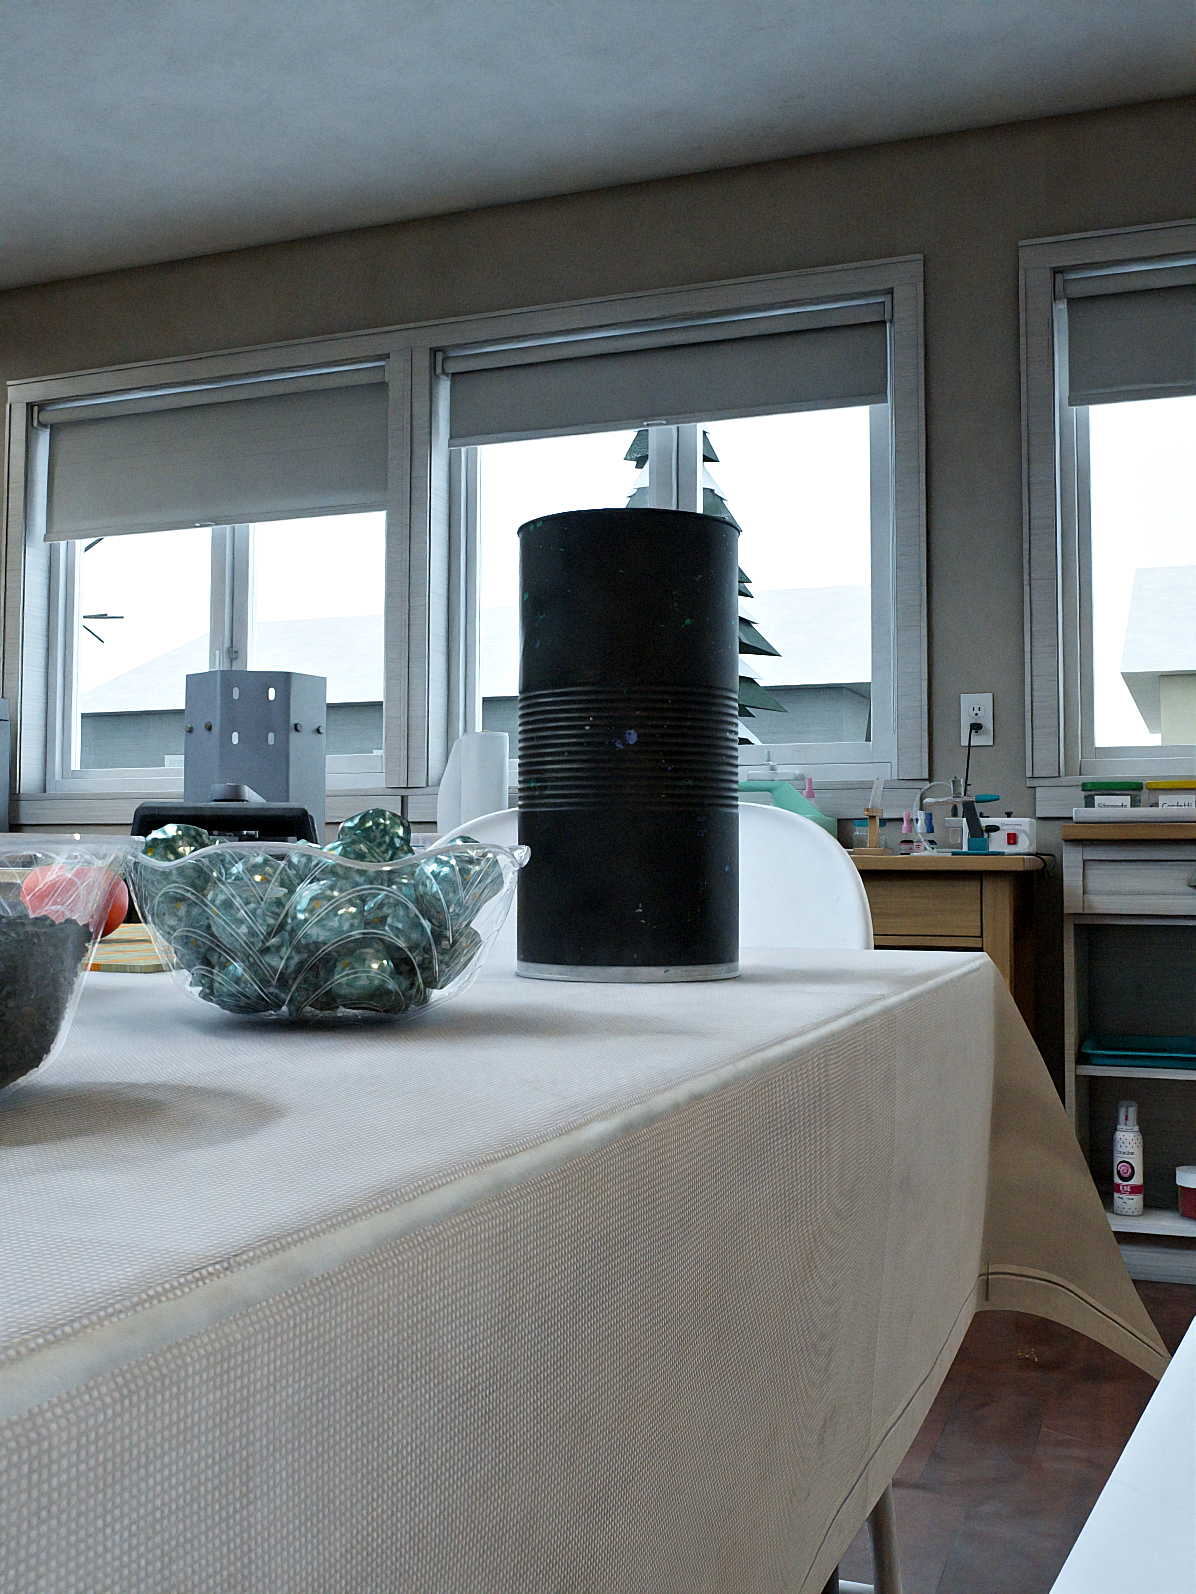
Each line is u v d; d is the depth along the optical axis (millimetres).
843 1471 551
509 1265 270
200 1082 358
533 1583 283
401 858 481
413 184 3805
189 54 3176
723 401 3737
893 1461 633
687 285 3712
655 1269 340
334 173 3742
